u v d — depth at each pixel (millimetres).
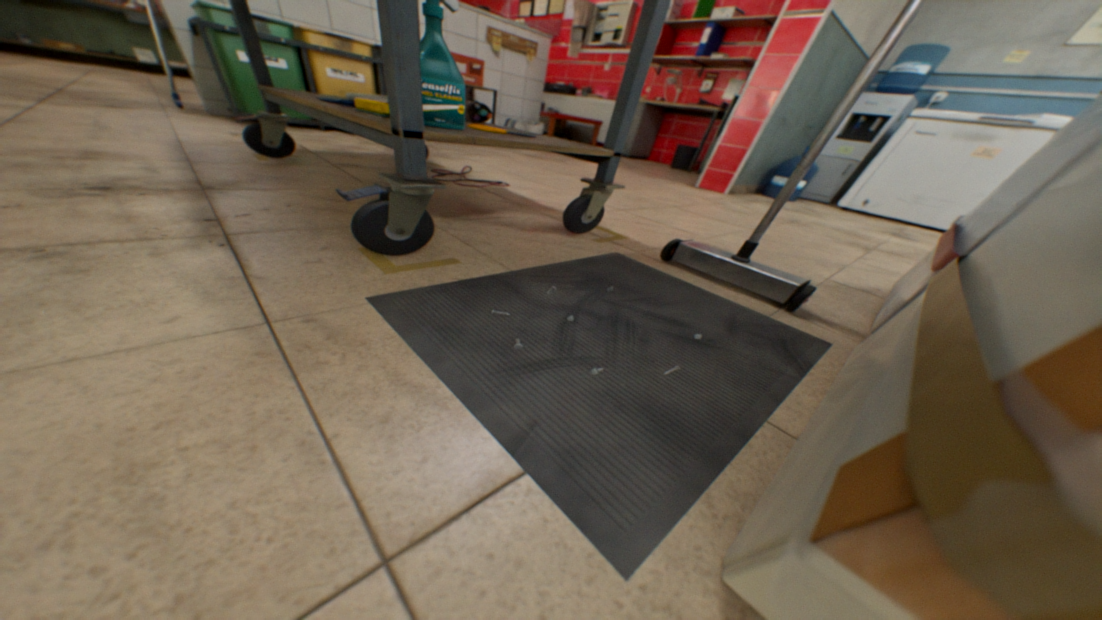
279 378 379
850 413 307
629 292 711
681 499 321
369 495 285
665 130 4098
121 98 2158
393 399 377
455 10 579
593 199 952
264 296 512
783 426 432
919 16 2500
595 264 823
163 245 601
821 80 2242
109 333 400
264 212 811
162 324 426
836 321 749
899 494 142
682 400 440
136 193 795
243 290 517
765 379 509
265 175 1094
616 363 489
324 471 296
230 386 360
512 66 3034
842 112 595
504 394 404
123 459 281
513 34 2855
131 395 333
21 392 319
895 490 147
